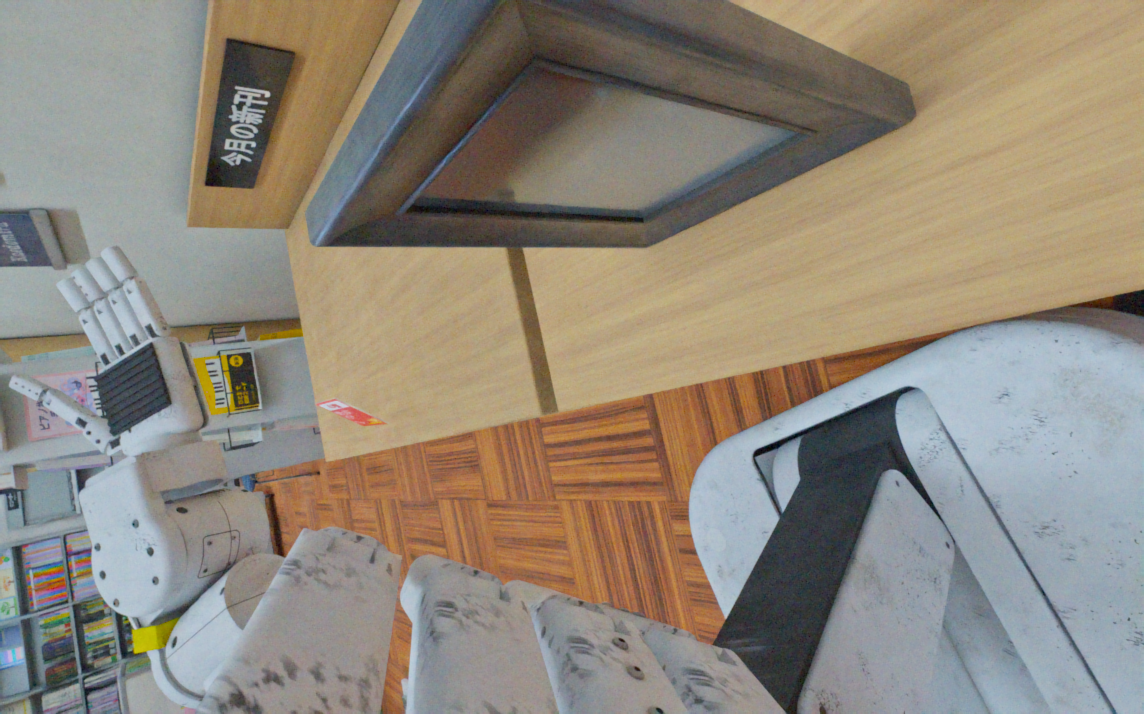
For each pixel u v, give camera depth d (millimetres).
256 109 852
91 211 1110
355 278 977
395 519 2769
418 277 768
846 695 344
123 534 414
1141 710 403
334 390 1168
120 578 414
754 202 353
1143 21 214
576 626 81
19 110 799
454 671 60
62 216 1104
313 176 1098
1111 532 404
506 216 311
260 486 6178
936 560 462
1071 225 237
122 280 475
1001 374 444
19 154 893
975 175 261
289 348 1617
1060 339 415
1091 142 229
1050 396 422
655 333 433
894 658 382
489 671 62
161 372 463
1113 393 394
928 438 497
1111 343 397
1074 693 434
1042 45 238
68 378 1303
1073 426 414
